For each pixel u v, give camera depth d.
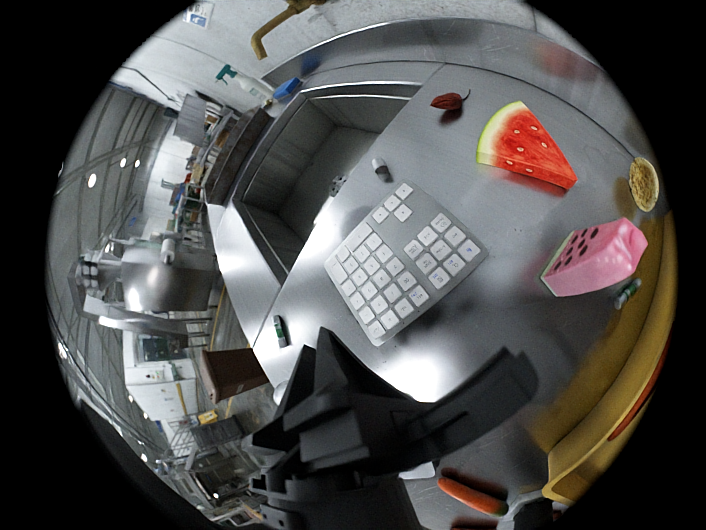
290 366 0.262
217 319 2.645
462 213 0.159
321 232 0.248
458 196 0.162
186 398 4.382
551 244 0.112
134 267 1.171
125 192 4.601
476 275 0.150
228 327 2.336
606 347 0.060
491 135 0.125
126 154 2.747
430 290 0.160
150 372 2.976
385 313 0.179
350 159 0.496
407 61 0.200
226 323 2.386
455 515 0.083
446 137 0.169
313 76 0.362
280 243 0.434
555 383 0.091
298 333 0.256
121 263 0.978
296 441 0.066
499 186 0.140
